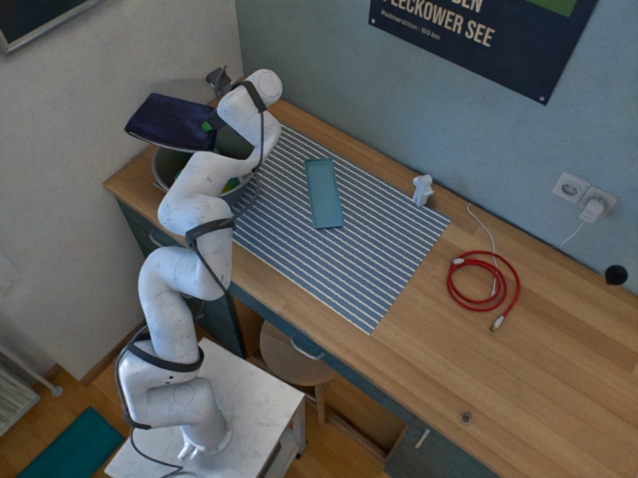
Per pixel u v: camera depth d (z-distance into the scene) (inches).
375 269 55.78
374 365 49.88
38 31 45.65
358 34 55.38
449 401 48.11
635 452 45.91
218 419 47.68
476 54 47.89
